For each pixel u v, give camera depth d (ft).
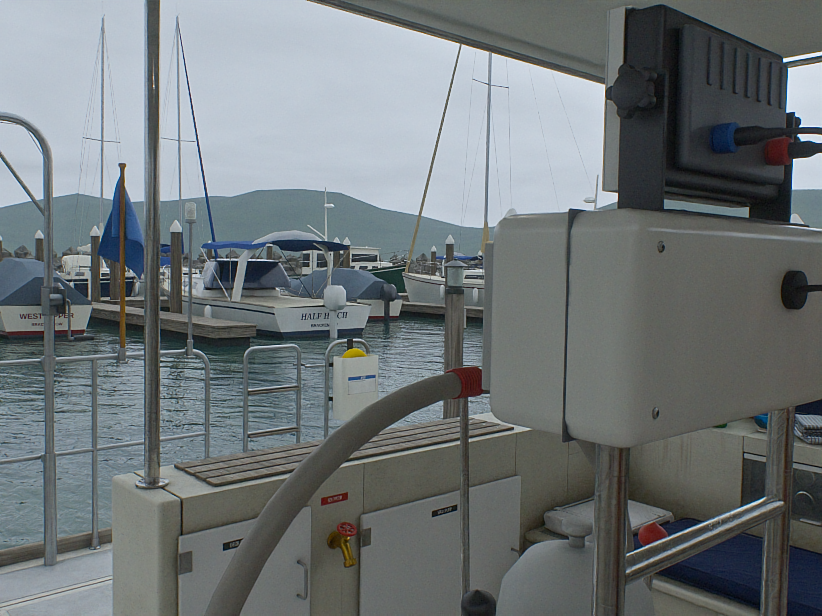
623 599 1.952
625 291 1.627
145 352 6.221
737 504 8.665
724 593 7.061
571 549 2.617
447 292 16.084
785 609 2.608
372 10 7.527
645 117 1.987
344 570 7.060
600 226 1.665
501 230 1.878
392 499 7.401
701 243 1.777
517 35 8.673
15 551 11.288
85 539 11.946
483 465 8.226
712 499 8.886
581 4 7.614
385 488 7.336
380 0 7.599
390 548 7.345
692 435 9.056
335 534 6.955
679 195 2.239
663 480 9.352
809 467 8.078
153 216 6.159
